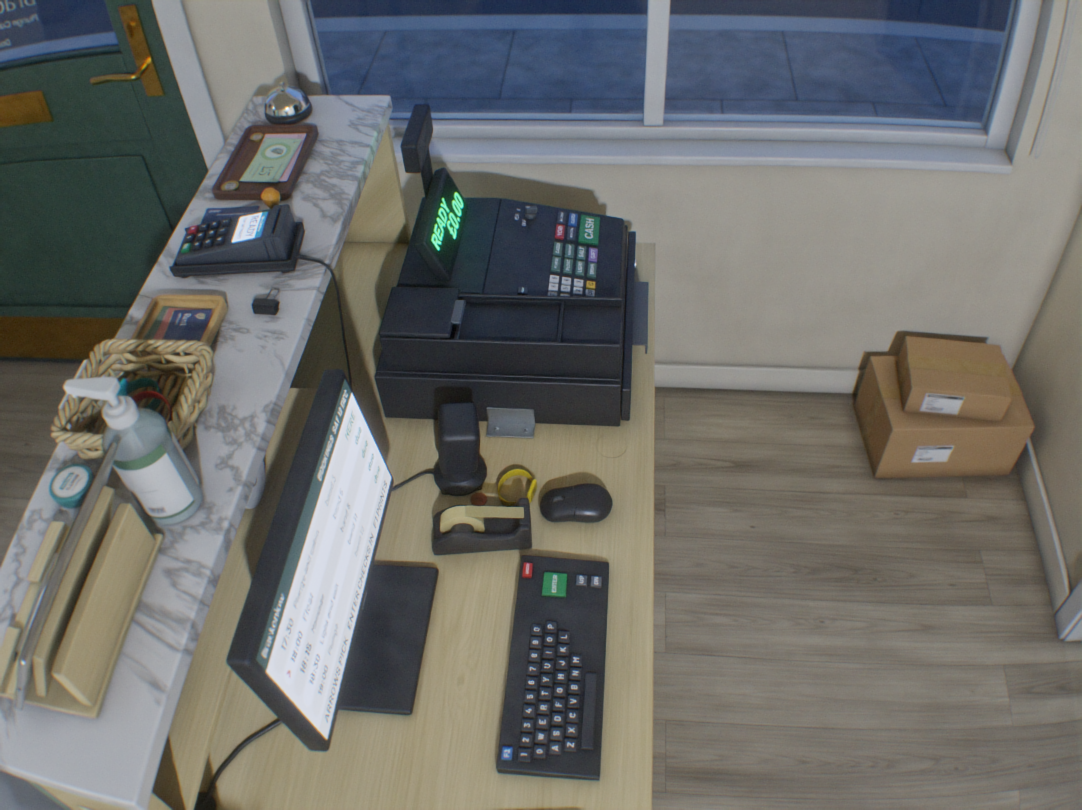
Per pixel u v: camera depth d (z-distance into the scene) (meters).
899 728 1.869
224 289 1.279
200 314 1.227
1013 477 2.285
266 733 1.166
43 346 2.689
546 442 1.471
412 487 1.423
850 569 2.135
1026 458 2.244
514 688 1.174
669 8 1.808
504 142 2.049
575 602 1.257
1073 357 2.023
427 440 1.486
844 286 2.234
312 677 1.007
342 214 1.385
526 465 1.441
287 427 1.304
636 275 1.739
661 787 1.820
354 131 1.542
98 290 2.492
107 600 0.884
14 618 0.931
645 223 2.142
